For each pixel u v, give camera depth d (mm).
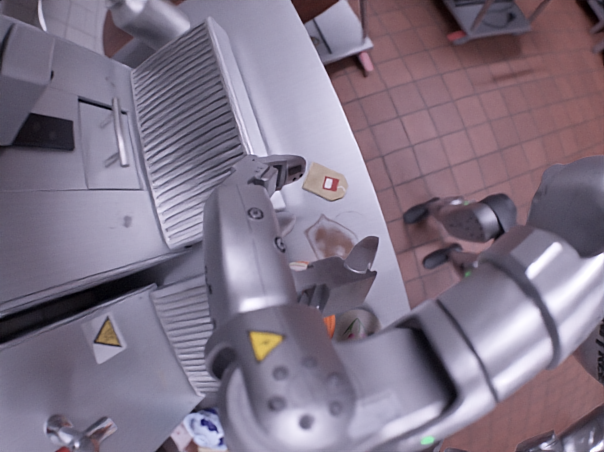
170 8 329
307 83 364
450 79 1078
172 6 334
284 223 245
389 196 1208
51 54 117
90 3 598
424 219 1181
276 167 209
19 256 147
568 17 774
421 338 101
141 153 354
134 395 301
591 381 936
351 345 100
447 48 1058
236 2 374
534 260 71
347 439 67
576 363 985
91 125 270
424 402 76
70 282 197
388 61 1138
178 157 340
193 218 345
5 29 113
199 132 327
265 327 93
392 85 1149
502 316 74
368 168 1218
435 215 902
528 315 69
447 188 1143
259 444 63
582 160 84
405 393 80
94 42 642
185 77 326
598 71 779
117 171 306
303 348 88
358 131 1212
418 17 1067
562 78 891
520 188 1050
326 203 375
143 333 373
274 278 117
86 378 242
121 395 280
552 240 71
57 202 202
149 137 346
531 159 1018
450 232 665
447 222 656
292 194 385
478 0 842
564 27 807
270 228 131
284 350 85
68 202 216
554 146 969
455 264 919
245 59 381
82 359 250
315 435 65
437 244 1177
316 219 380
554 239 73
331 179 364
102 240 252
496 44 981
